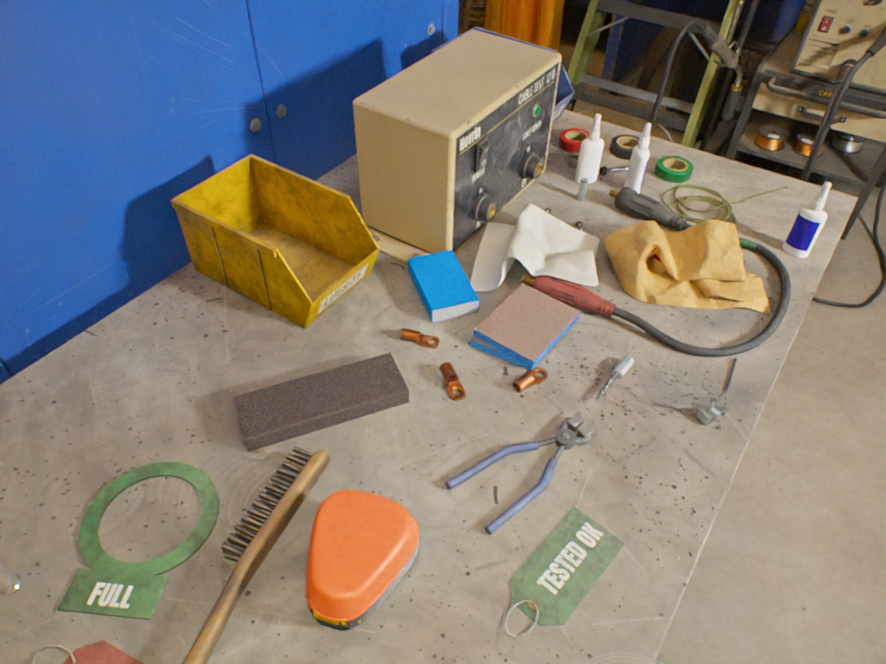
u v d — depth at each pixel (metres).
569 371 0.893
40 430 0.809
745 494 1.788
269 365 0.889
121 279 1.018
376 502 0.684
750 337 0.945
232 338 0.922
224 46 1.003
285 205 1.040
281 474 0.752
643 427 0.830
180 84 0.967
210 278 1.008
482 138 0.971
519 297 0.957
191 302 0.971
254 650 0.637
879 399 2.030
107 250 0.978
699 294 1.002
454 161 0.930
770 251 1.062
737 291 0.989
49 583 0.680
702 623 1.548
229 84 1.038
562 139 1.286
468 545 0.715
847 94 2.109
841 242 2.573
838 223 1.141
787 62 2.253
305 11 1.107
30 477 0.764
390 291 0.998
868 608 1.585
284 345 0.915
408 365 0.894
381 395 0.824
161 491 0.754
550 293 0.969
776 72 2.181
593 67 3.631
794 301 1.000
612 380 0.868
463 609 0.667
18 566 0.692
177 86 0.964
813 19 2.057
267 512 0.719
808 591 1.608
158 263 1.063
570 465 0.788
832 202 1.184
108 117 0.897
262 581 0.683
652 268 1.040
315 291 0.987
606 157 1.279
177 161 1.015
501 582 0.687
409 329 0.922
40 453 0.786
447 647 0.642
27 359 0.944
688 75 2.990
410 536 0.666
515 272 1.035
